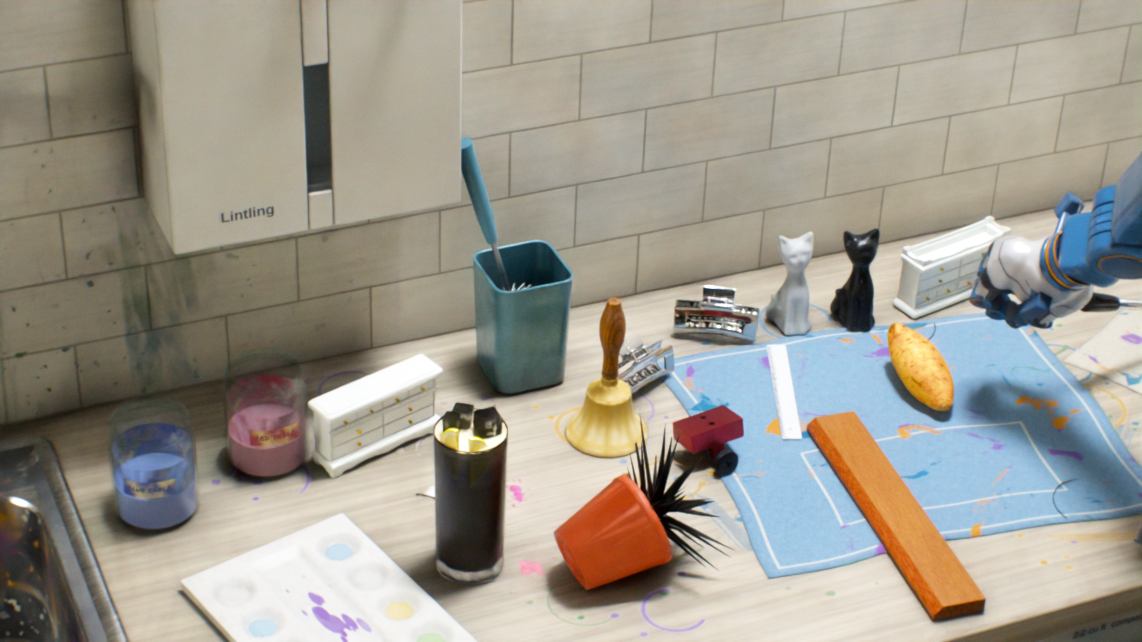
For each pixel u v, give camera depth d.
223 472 2.146
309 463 2.164
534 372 2.264
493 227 2.188
